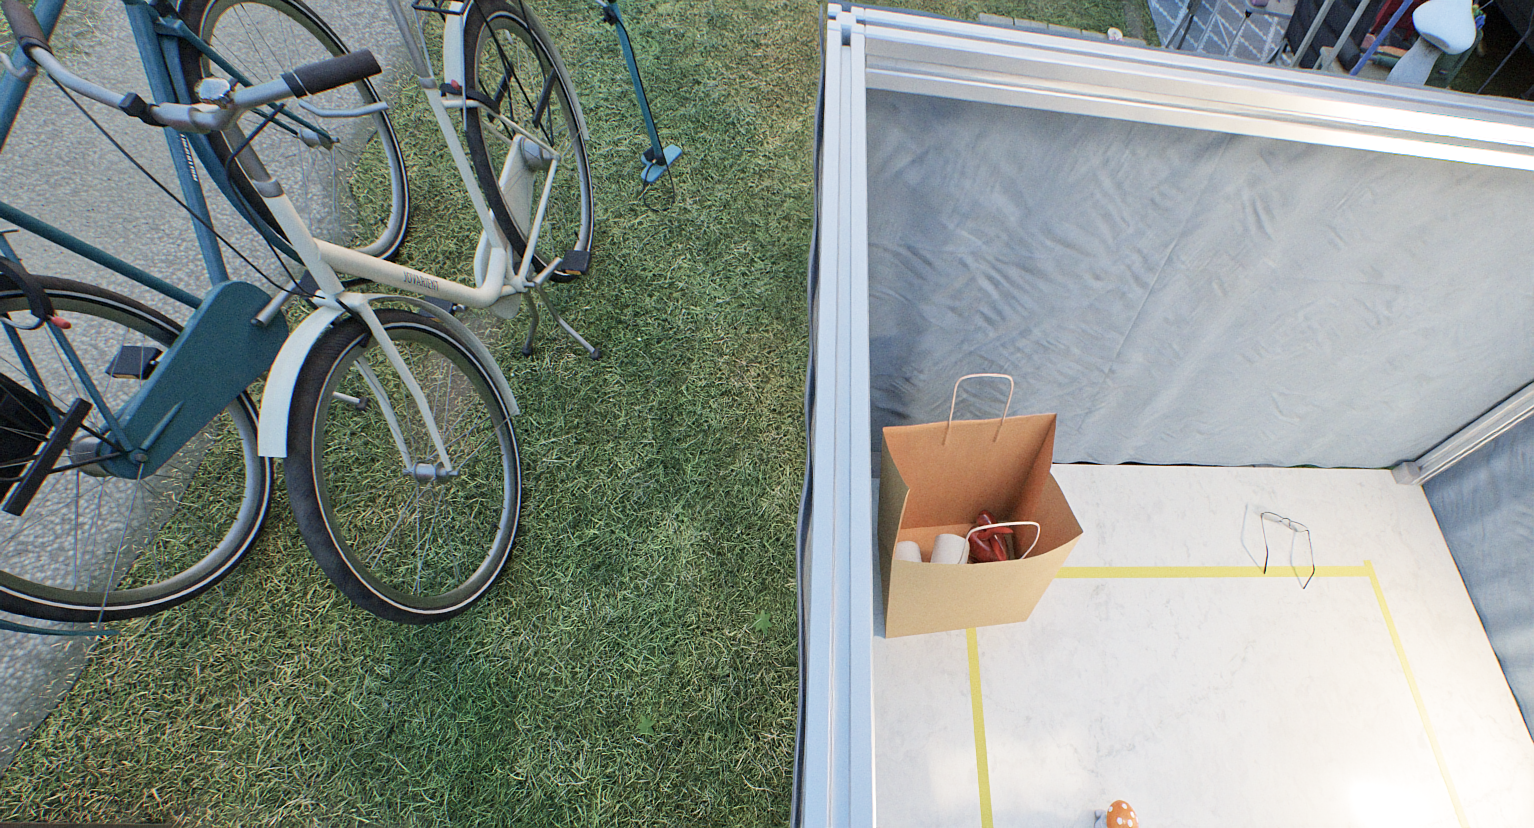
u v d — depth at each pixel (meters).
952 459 0.903
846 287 0.392
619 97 2.546
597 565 1.734
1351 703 1.089
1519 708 2.014
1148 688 1.041
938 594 0.828
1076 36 0.550
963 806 0.916
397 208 2.053
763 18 2.935
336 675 1.506
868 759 0.268
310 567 1.613
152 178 0.896
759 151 2.556
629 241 2.233
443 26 2.560
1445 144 0.623
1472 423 1.189
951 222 0.705
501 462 1.802
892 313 0.831
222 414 1.743
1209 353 0.957
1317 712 1.072
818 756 0.265
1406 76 1.974
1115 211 0.712
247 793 1.394
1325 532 1.239
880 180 0.656
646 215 2.310
